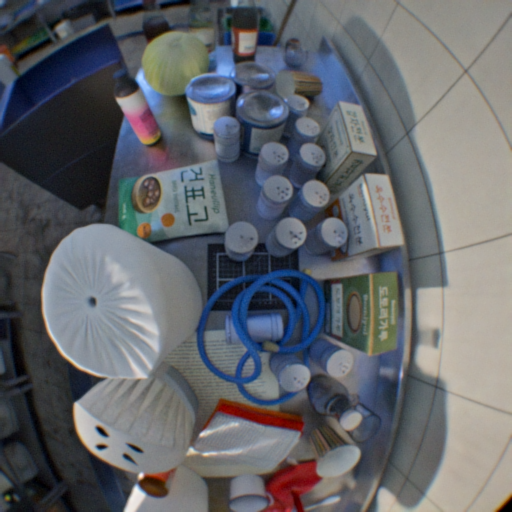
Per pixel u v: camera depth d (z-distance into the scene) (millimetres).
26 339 1204
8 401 916
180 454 231
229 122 393
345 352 313
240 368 392
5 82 1005
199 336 405
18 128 509
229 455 340
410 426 266
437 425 198
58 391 1133
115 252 214
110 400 261
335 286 375
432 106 243
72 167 859
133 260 215
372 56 357
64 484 907
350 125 310
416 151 320
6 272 1305
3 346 1019
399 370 322
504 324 133
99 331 212
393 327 250
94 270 217
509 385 89
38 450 870
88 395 273
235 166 482
